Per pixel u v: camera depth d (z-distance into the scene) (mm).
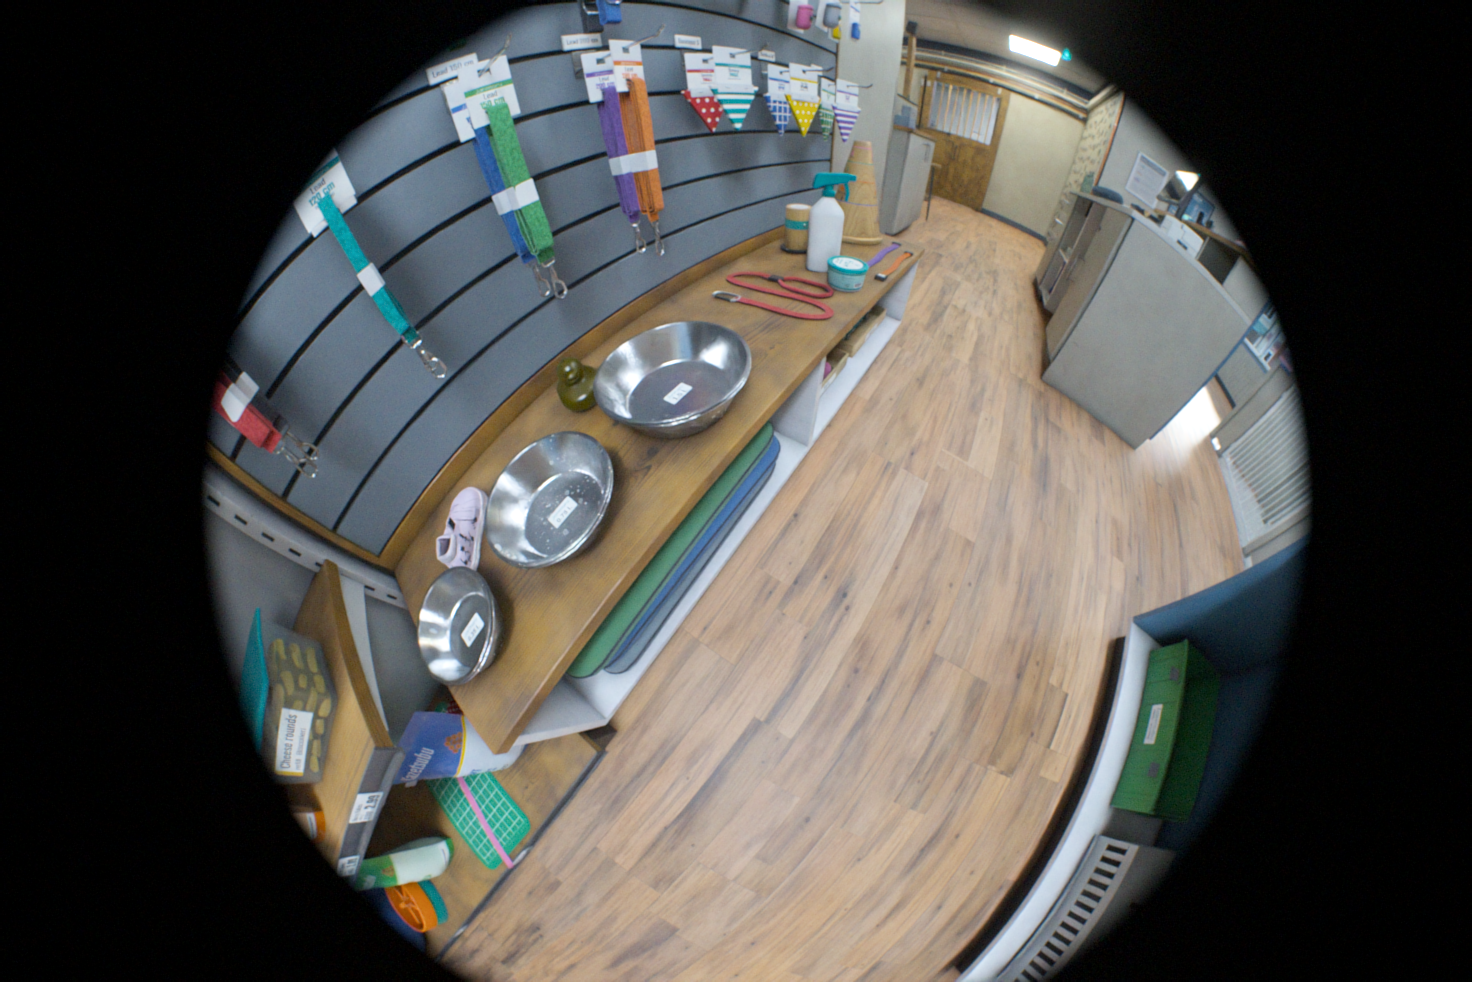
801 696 647
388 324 214
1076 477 883
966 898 346
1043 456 926
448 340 306
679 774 568
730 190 551
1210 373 438
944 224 2342
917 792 521
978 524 817
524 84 127
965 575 753
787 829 504
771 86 347
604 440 444
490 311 339
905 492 870
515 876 377
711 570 681
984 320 1340
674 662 687
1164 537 741
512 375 433
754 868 457
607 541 372
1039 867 327
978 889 353
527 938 260
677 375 486
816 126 563
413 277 210
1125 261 502
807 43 295
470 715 266
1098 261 635
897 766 557
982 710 594
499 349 388
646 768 572
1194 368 498
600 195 356
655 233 412
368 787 105
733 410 459
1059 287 1171
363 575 282
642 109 223
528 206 229
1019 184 2370
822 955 309
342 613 195
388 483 305
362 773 105
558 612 332
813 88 356
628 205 372
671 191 450
